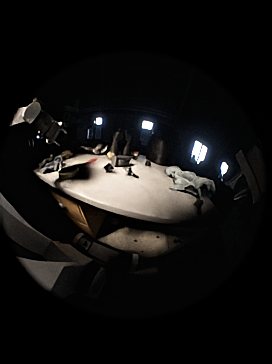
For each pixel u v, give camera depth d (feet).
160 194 0.932
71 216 1.533
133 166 1.668
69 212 1.440
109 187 0.856
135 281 1.093
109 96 4.393
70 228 2.133
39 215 1.740
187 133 6.680
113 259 1.344
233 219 3.281
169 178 1.508
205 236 1.229
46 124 0.343
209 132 4.500
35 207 1.865
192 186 0.999
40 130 0.327
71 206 1.251
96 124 7.954
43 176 0.696
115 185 0.914
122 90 3.751
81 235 1.674
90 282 0.199
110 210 0.667
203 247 0.969
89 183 0.839
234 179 0.218
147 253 2.041
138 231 2.827
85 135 5.267
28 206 1.564
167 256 1.909
